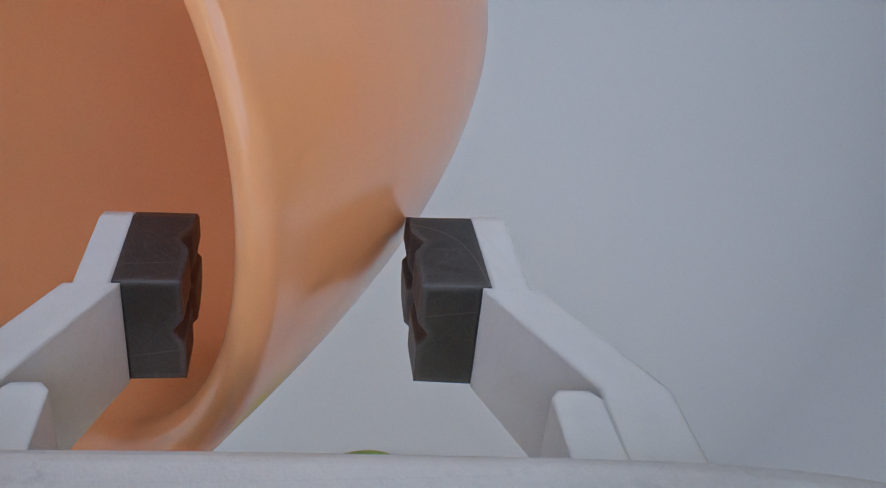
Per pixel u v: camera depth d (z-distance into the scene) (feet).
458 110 0.428
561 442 0.266
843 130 1.288
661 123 1.264
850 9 1.299
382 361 1.209
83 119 0.611
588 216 1.247
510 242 0.360
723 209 1.265
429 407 1.211
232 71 0.260
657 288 1.250
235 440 1.185
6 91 0.579
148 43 0.657
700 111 1.270
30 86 0.592
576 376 0.291
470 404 1.217
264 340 0.289
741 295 1.260
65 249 0.545
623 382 0.284
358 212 0.324
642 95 1.264
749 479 0.227
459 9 0.422
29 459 0.228
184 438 0.328
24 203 0.556
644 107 1.263
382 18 0.336
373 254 0.358
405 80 0.349
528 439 0.325
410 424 1.208
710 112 1.271
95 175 0.595
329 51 0.299
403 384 1.210
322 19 0.299
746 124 1.275
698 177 1.264
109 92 0.630
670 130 1.264
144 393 0.417
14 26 0.583
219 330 0.461
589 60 1.259
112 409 0.413
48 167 0.580
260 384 0.307
